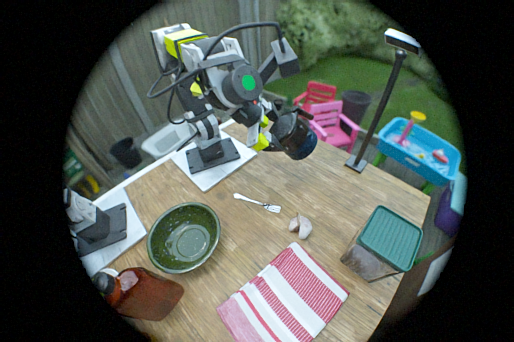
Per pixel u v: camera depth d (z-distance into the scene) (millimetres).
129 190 561
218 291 365
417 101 2796
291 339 293
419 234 291
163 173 607
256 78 279
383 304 326
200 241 440
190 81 452
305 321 314
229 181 571
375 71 3650
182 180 582
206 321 326
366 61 4195
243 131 752
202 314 334
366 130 2151
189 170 581
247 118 362
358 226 451
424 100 2772
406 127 1314
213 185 552
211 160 605
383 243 289
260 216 484
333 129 1771
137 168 1882
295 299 342
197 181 560
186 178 587
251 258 411
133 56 1555
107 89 1538
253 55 2597
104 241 418
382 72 3591
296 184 552
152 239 396
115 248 416
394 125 1502
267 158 636
